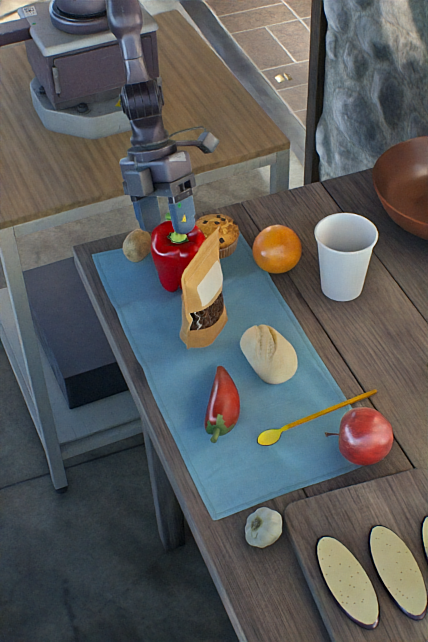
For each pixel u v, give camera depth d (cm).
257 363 138.1
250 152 178.0
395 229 161.9
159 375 140.4
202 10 367.8
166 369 140.9
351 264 144.3
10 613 199.7
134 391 140.4
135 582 204.0
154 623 197.5
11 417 235.3
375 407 136.2
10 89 194.4
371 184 170.3
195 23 362.1
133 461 225.5
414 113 207.5
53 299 226.4
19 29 175.7
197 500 126.2
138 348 144.7
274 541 119.2
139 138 140.6
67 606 200.5
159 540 210.9
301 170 299.2
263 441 132.1
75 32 173.4
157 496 195.7
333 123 247.9
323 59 241.6
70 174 174.7
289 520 121.7
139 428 215.8
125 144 180.5
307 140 261.2
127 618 198.4
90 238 279.7
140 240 154.7
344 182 170.8
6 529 213.6
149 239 156.0
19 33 176.1
